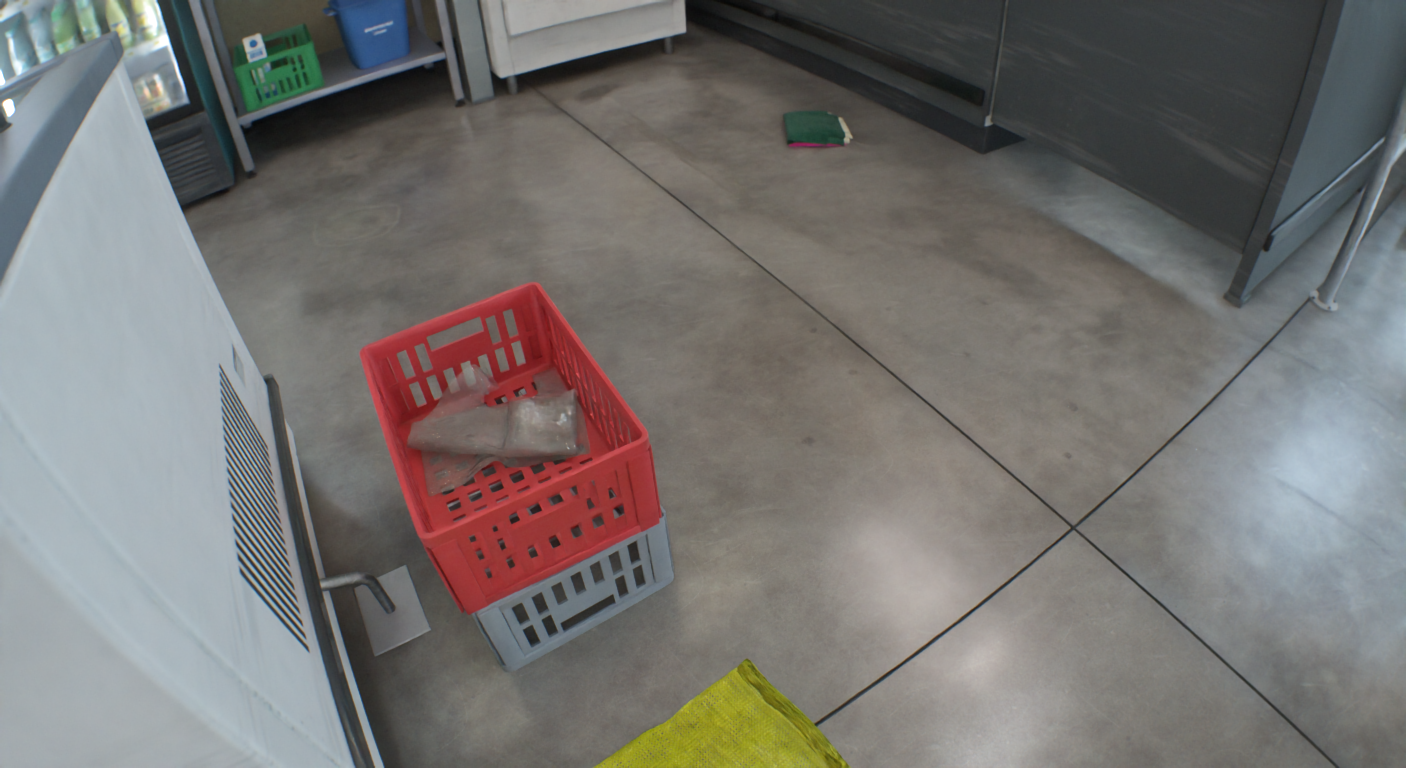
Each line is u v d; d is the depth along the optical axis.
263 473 0.913
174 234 0.862
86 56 0.657
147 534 0.459
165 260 0.779
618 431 1.003
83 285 0.489
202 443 0.692
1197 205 1.621
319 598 0.863
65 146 0.503
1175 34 1.488
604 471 0.881
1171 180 1.661
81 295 0.479
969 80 2.086
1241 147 1.457
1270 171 1.413
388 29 2.408
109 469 0.434
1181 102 1.550
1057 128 1.910
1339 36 1.153
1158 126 1.633
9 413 0.314
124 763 0.396
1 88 0.654
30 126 0.469
